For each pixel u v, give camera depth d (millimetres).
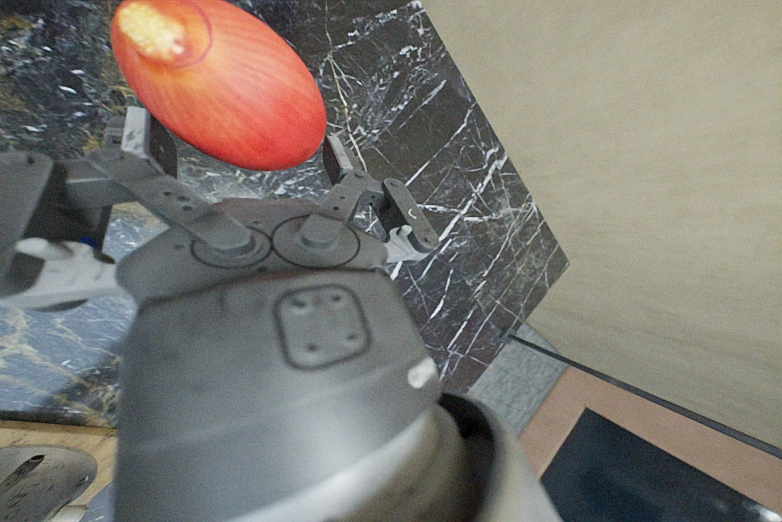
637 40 311
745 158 361
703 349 954
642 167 450
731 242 492
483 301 611
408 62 371
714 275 591
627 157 448
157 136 89
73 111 227
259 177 312
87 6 216
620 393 2537
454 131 443
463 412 77
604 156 468
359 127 358
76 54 220
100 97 232
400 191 114
